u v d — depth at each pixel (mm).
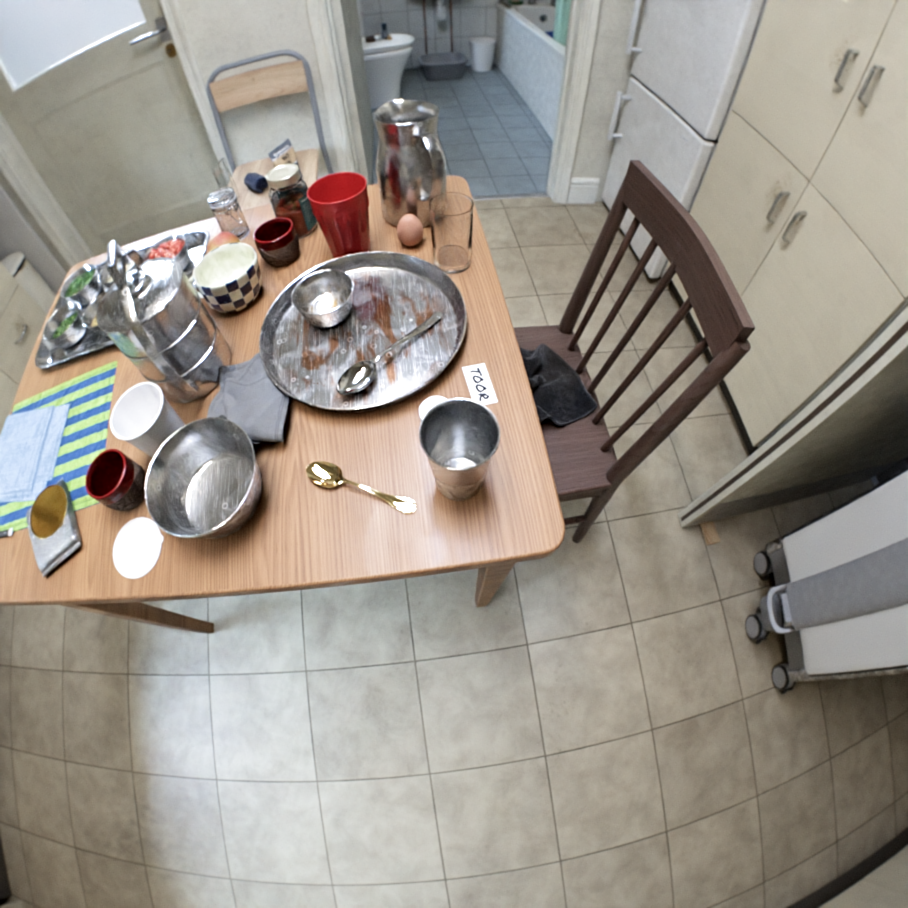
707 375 526
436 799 974
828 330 847
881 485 621
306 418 555
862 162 588
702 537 1228
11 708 1020
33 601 459
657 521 1255
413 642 1144
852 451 865
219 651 1134
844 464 963
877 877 586
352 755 1023
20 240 1394
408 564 477
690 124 1076
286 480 521
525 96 2367
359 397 563
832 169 678
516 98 2451
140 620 843
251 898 842
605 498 890
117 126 1245
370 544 487
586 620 1150
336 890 866
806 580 827
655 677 1076
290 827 939
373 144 2183
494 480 513
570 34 1194
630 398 1429
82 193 1449
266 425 515
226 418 485
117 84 1087
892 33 348
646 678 1076
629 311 1590
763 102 795
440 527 493
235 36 1021
